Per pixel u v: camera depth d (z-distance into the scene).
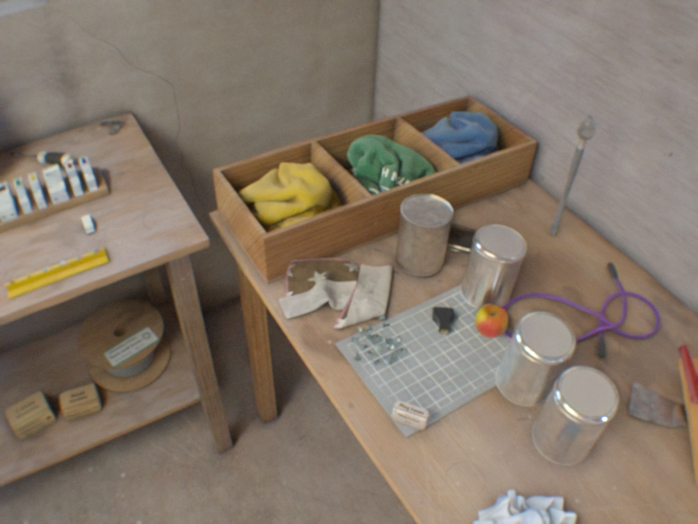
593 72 1.167
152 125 1.589
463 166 1.264
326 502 1.650
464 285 1.130
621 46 1.081
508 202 1.373
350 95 1.903
